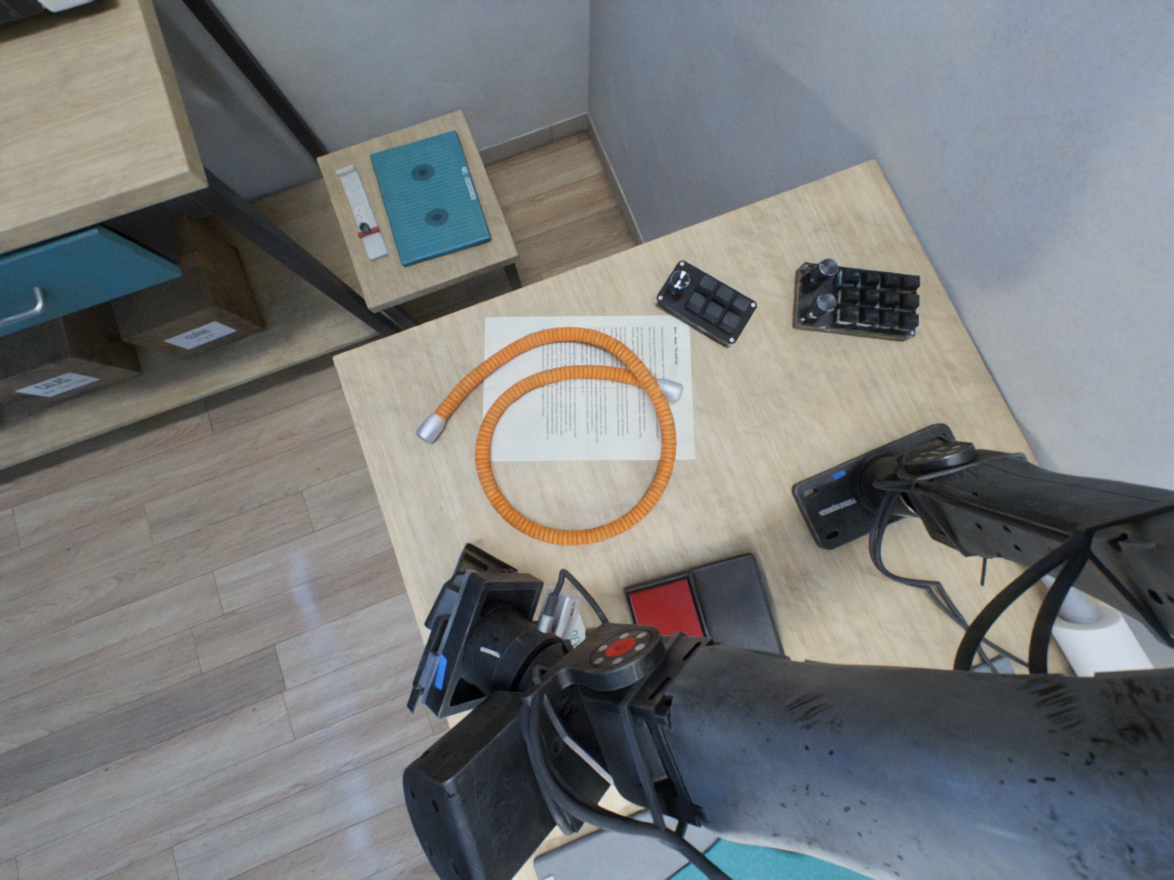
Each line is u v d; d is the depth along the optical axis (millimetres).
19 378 1050
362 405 469
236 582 1307
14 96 564
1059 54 339
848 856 136
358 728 1251
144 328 1052
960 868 114
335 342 1224
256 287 1247
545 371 460
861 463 449
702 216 966
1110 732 101
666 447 438
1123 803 92
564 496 455
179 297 1063
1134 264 342
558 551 448
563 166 1500
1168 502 174
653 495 438
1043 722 110
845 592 442
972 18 382
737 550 448
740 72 683
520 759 216
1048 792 100
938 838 116
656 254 493
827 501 445
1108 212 345
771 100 641
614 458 461
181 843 1211
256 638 1284
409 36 1045
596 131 1440
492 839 196
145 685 1267
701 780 169
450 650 308
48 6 554
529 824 208
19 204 544
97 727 1251
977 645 163
